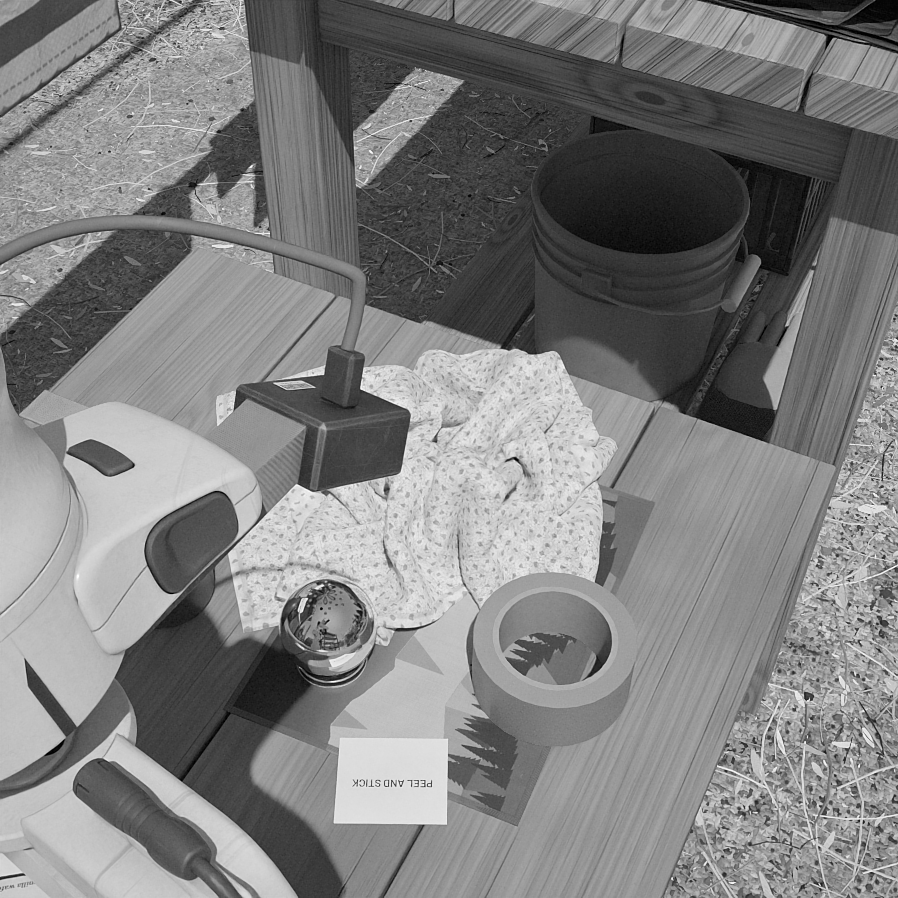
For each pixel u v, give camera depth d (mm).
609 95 1104
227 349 1137
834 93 940
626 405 1095
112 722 377
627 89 1092
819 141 1043
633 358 1506
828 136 1037
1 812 360
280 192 1342
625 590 961
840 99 941
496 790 848
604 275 1417
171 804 342
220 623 937
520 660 917
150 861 329
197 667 911
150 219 395
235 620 939
